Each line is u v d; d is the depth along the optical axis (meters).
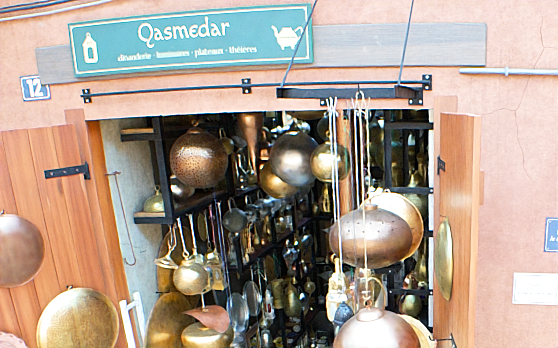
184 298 3.211
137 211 2.786
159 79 2.236
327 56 2.155
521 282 2.476
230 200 3.479
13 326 2.248
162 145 2.599
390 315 1.961
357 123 2.874
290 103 2.247
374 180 5.135
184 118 3.203
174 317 3.202
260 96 2.243
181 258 3.189
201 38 2.136
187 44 2.147
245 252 3.641
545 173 2.289
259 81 2.219
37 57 2.208
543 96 2.171
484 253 2.441
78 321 2.490
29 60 2.225
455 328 2.019
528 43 2.097
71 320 2.477
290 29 2.106
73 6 2.115
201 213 3.500
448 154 2.012
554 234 2.383
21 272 2.235
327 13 2.102
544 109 2.190
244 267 3.706
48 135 2.208
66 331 2.466
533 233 2.391
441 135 2.181
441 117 2.158
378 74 2.182
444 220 2.138
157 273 2.994
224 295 3.904
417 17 2.088
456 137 1.813
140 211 2.786
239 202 4.092
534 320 2.545
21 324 2.277
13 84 2.269
